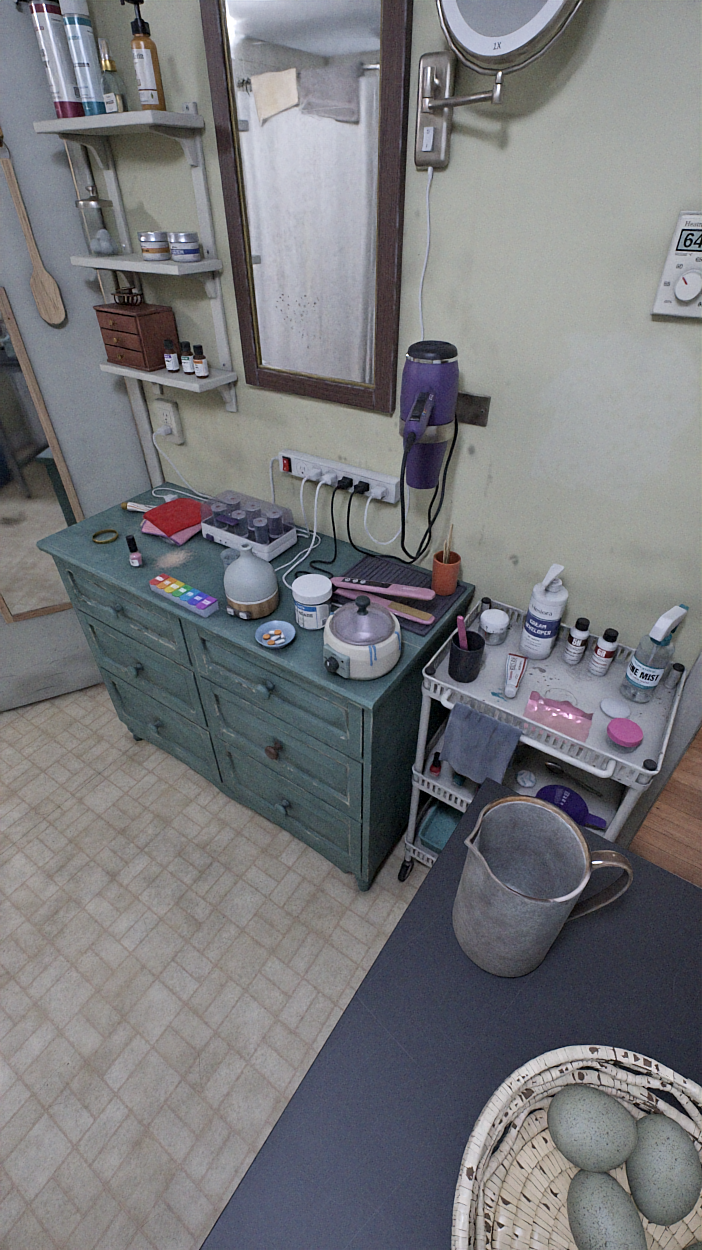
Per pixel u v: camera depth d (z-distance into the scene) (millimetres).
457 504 1192
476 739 992
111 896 1521
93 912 1488
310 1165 521
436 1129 540
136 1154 1115
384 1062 582
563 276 864
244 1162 1104
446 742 1051
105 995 1335
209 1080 1206
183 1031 1277
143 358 1320
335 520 1422
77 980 1361
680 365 840
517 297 916
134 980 1360
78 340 1489
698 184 726
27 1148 1123
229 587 1122
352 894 1521
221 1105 1173
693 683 1086
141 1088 1196
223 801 1754
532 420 1008
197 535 1450
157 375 1312
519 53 674
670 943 671
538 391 976
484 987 635
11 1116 1162
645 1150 479
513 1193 497
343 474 1283
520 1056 585
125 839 1654
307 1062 1230
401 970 650
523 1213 487
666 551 998
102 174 1256
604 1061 511
